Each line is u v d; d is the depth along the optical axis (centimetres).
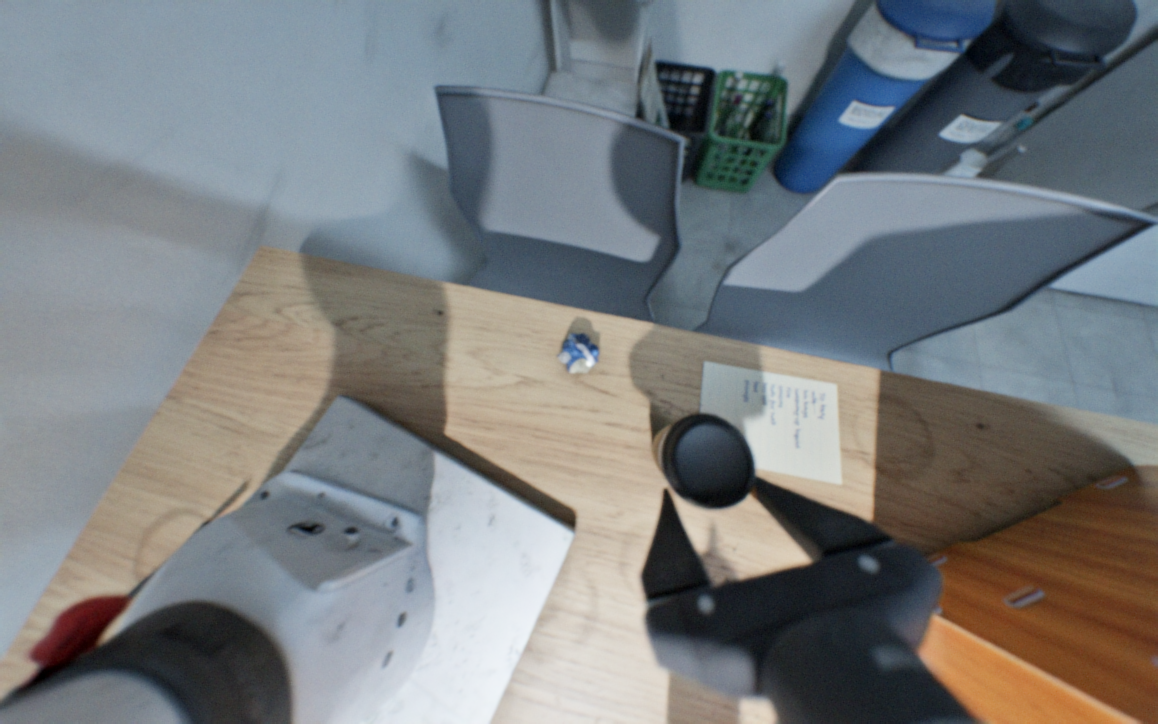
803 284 47.4
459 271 87.5
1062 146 100.9
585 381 30.9
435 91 34.8
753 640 11.0
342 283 34.7
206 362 32.2
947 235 35.7
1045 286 36.3
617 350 31.8
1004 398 29.7
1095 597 18.2
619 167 38.6
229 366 32.1
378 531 25.0
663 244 46.3
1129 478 26.3
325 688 16.0
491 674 22.9
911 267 40.6
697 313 112.5
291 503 25.3
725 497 17.9
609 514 27.4
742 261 41.8
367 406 30.2
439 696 22.6
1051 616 18.1
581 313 33.1
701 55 116.3
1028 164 109.0
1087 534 22.5
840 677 8.7
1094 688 14.4
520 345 32.2
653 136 33.5
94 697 11.0
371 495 26.4
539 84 115.0
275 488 26.2
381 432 28.2
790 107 126.1
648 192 39.6
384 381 31.3
